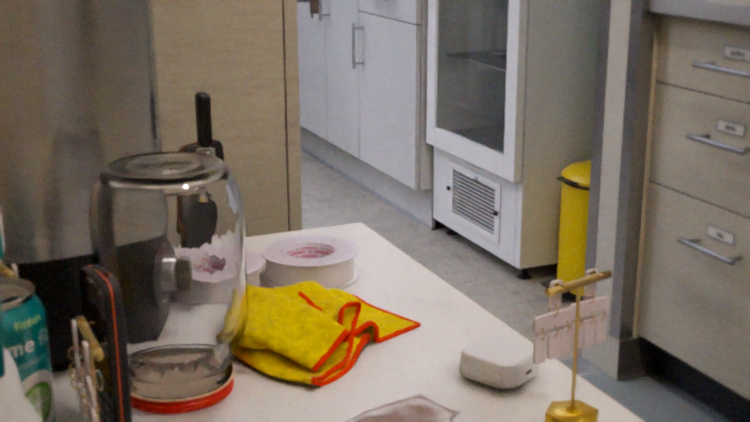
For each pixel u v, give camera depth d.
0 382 0.416
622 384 2.481
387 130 3.740
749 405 2.245
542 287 3.105
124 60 0.822
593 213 2.507
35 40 0.766
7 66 0.764
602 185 2.462
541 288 3.097
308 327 0.853
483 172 3.245
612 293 2.473
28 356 0.668
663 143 2.315
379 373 0.838
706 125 2.179
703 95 2.177
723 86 2.119
